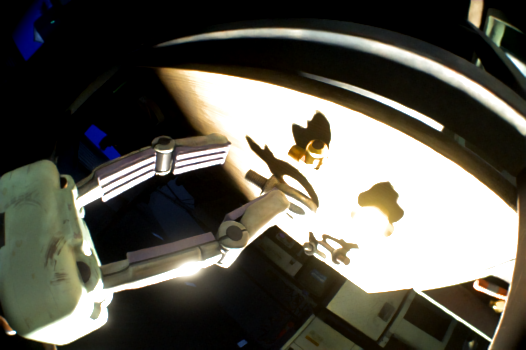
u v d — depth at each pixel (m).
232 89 0.188
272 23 0.123
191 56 0.225
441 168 0.084
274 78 0.145
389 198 0.141
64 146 7.367
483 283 0.150
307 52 0.119
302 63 0.130
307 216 0.270
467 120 0.066
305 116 0.146
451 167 0.077
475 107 0.057
